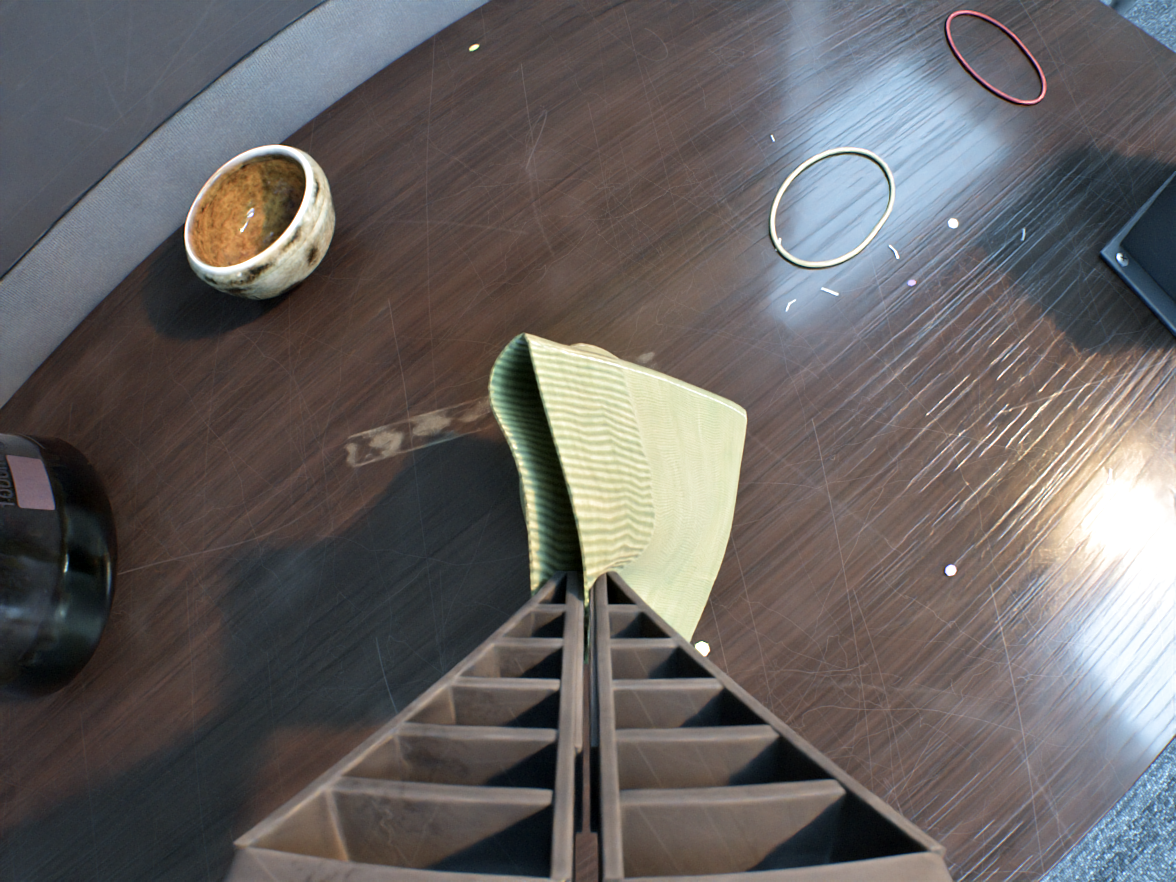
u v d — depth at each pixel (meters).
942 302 0.297
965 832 0.235
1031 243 0.300
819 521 0.278
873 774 0.247
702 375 0.300
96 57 0.260
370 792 0.080
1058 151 0.312
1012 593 0.259
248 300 0.342
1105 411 0.273
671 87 0.347
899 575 0.267
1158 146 0.307
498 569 0.288
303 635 0.289
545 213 0.333
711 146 0.333
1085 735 0.237
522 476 0.152
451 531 0.295
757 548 0.278
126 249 0.356
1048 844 0.227
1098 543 0.258
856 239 0.310
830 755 0.252
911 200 0.313
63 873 0.268
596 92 0.352
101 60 0.262
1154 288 0.281
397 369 0.319
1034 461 0.272
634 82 0.351
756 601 0.272
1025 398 0.280
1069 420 0.275
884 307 0.299
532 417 0.169
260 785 0.272
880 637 0.262
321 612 0.291
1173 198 0.245
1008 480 0.272
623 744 0.093
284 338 0.332
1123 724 0.236
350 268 0.339
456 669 0.108
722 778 0.095
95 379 0.345
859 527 0.275
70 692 0.294
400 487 0.303
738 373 0.299
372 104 0.370
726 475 0.212
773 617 0.269
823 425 0.288
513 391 0.170
